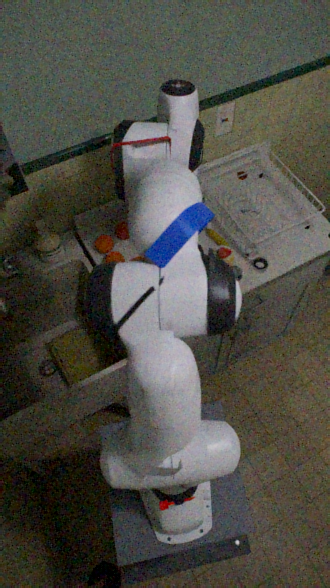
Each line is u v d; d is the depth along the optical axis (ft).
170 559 5.623
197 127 2.626
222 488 3.400
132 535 3.235
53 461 6.278
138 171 2.074
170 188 1.827
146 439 2.022
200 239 4.707
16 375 5.047
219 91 4.231
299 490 6.078
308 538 5.776
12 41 2.942
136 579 5.511
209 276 1.761
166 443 2.003
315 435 6.461
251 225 4.806
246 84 4.332
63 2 2.909
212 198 4.580
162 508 2.933
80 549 5.715
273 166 5.272
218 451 2.332
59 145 3.799
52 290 4.784
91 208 4.599
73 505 5.984
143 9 3.218
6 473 5.109
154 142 2.557
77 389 3.880
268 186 5.104
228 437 2.380
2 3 2.738
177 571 5.555
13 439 4.190
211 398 6.750
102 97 3.635
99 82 3.511
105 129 3.911
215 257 1.842
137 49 3.448
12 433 4.029
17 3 2.779
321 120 5.414
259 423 6.554
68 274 4.715
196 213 1.822
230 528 3.258
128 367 1.790
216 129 4.610
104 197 4.576
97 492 6.069
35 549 4.797
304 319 7.442
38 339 5.279
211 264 1.784
